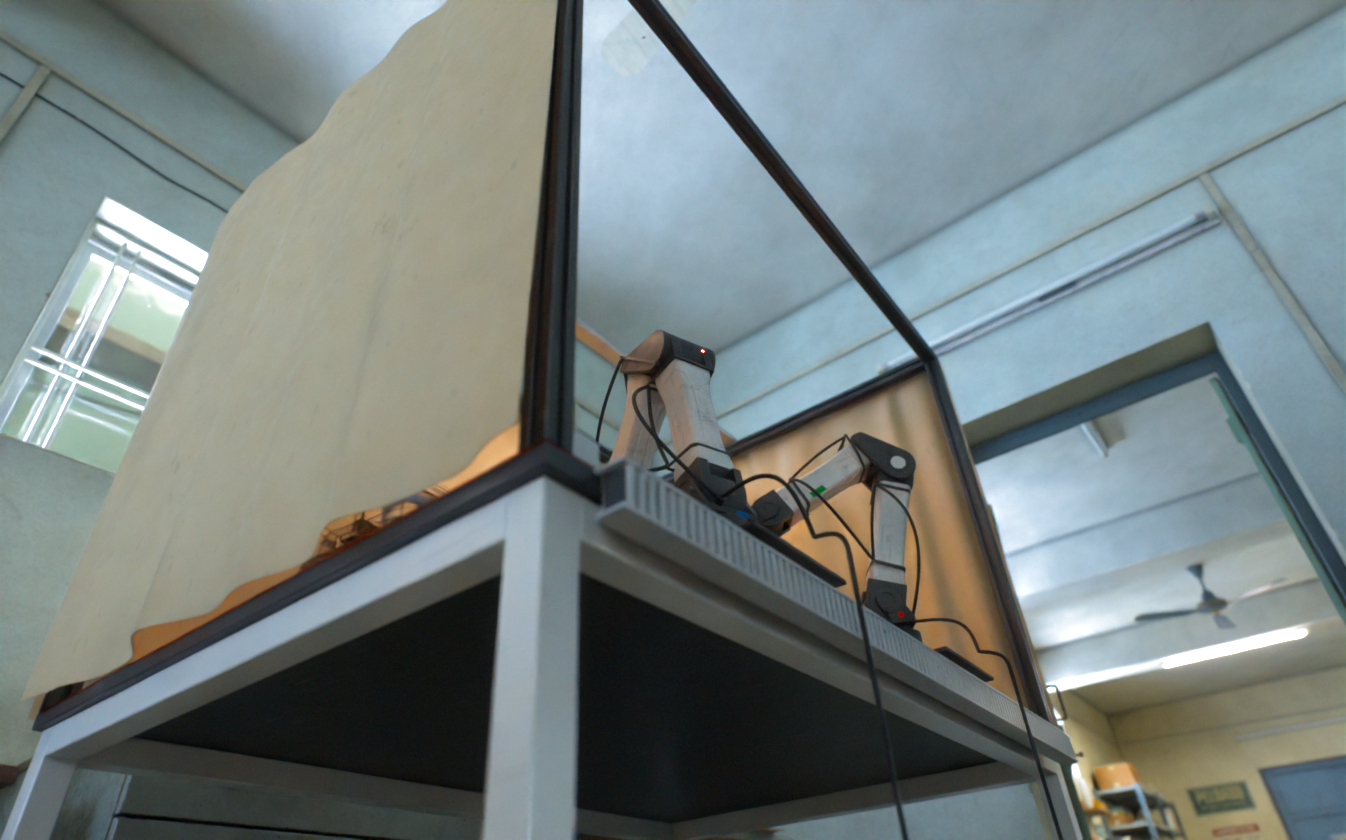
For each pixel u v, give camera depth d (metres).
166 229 2.322
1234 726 9.376
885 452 1.412
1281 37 2.741
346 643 0.814
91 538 1.086
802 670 0.842
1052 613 7.173
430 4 2.506
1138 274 2.730
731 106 1.347
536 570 0.527
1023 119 2.956
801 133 2.957
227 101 2.696
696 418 1.025
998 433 2.986
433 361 0.698
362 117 1.205
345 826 1.398
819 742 1.263
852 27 2.636
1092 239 2.899
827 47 2.688
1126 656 7.480
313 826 1.355
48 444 1.953
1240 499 5.250
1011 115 2.940
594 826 1.627
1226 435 4.844
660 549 0.620
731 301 3.669
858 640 0.812
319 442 0.793
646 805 1.626
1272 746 9.081
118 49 2.436
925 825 2.424
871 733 1.233
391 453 0.663
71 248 2.081
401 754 1.190
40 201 2.066
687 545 0.616
